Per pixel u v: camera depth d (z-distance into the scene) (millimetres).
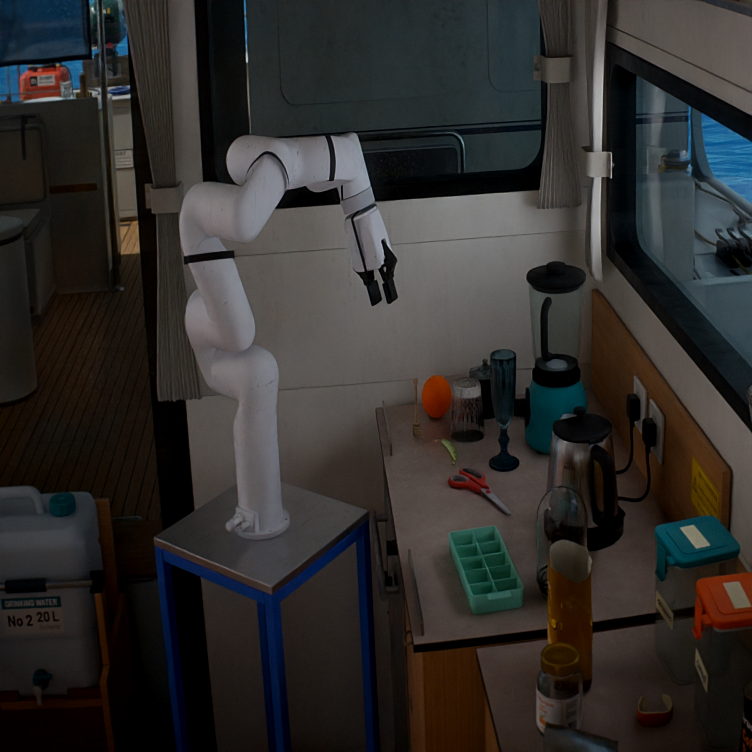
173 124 2656
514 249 2879
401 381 2895
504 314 2903
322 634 2982
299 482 2902
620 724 1738
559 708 1691
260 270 2797
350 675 3014
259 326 2820
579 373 2613
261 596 2259
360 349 2866
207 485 2869
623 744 1694
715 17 1988
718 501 2011
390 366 2884
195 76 2697
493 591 2070
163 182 2699
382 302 2854
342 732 3040
